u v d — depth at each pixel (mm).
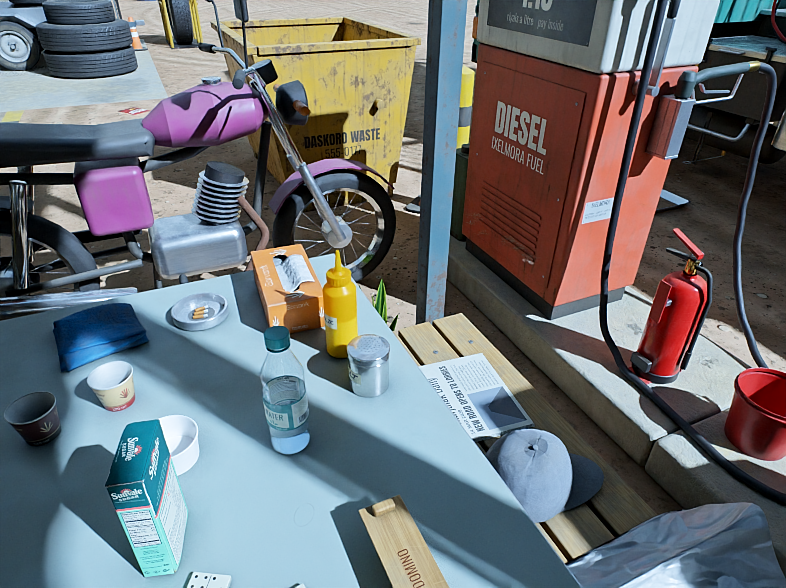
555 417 1287
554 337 2037
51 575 648
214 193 2048
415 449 817
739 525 979
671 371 1791
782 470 1526
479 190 2346
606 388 1803
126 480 556
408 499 742
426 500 741
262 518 715
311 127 3068
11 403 806
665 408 1697
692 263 1629
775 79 1778
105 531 697
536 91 1869
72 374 950
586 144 1716
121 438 603
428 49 1533
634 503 1089
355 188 2334
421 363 1465
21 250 1816
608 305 2224
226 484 760
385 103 3183
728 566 973
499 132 2118
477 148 2287
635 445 1699
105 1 6466
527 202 2054
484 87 2144
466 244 2604
